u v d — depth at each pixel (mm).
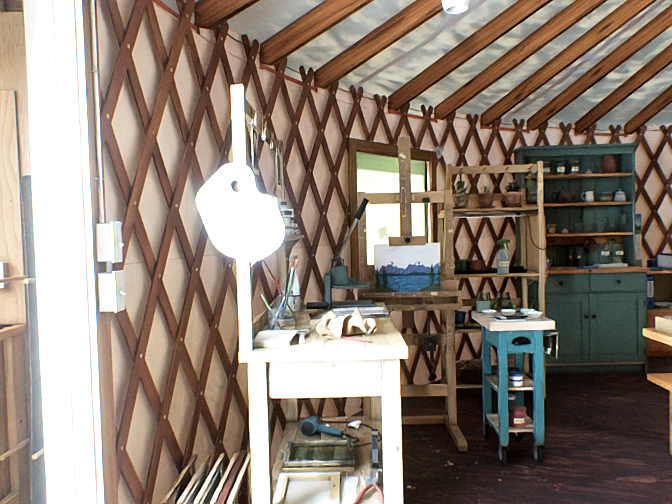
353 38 3337
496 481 2862
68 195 1547
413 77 4160
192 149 2359
